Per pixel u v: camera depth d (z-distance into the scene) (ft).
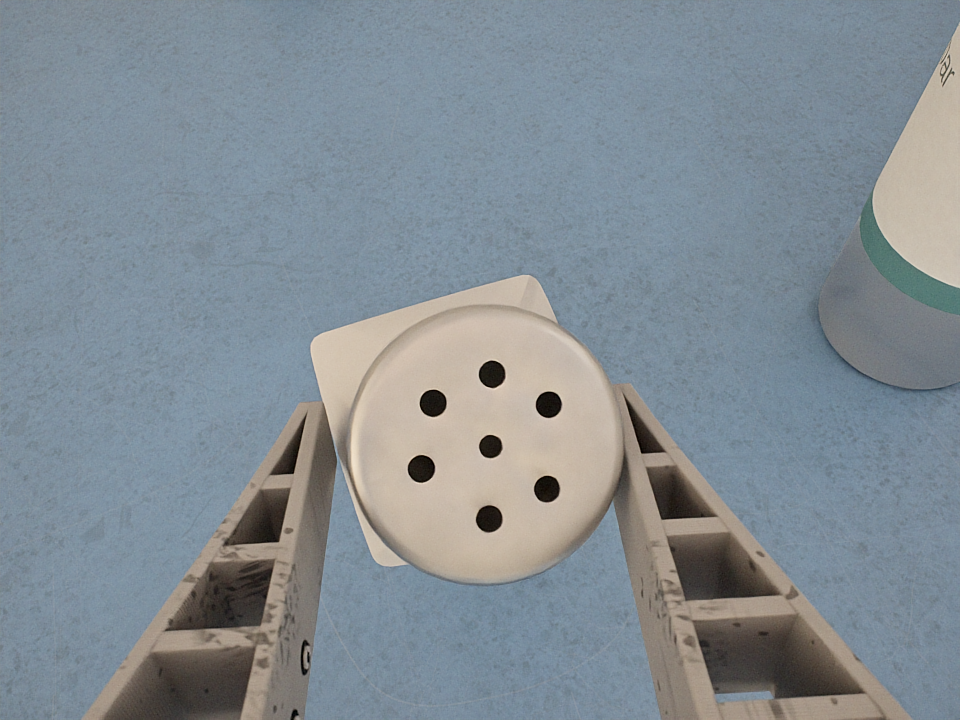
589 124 1.177
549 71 1.248
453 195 1.123
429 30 1.329
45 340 1.044
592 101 1.203
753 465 0.870
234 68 1.318
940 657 0.751
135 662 0.288
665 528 0.330
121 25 1.410
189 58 1.343
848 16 1.260
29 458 0.950
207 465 0.925
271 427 0.945
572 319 0.993
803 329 0.957
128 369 1.008
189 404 0.972
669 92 1.200
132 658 0.290
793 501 0.844
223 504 0.897
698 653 0.281
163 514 0.896
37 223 1.162
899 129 1.120
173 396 0.980
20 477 0.937
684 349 0.956
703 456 0.880
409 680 0.779
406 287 1.041
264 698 0.275
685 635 0.287
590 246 1.053
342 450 0.434
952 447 0.862
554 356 0.351
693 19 1.288
